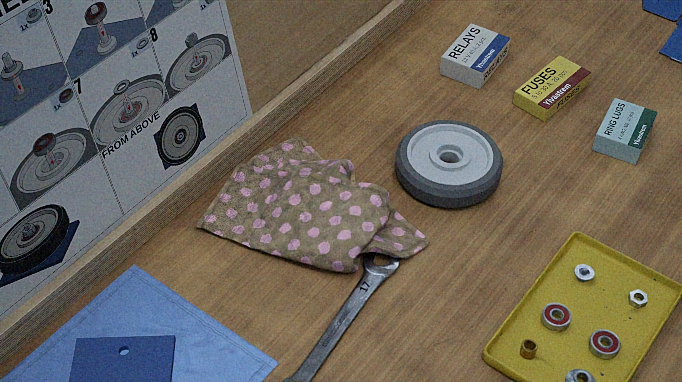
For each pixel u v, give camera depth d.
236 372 0.895
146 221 0.989
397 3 1.244
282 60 1.115
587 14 1.298
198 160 1.051
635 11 1.305
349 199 1.000
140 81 0.940
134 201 0.990
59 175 0.895
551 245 1.010
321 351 0.904
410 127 1.136
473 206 1.048
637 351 0.914
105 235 0.972
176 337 0.921
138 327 0.929
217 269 0.982
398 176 1.062
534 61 1.226
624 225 1.031
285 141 1.111
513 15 1.295
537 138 1.125
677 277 0.981
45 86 0.848
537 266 0.990
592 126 1.141
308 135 1.124
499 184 1.072
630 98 1.177
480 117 1.150
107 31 0.885
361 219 0.983
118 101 0.925
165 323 0.933
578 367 0.901
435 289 0.967
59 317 0.938
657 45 1.252
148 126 0.970
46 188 0.888
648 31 1.273
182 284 0.968
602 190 1.067
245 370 0.896
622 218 1.038
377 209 0.992
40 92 0.845
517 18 1.290
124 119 0.939
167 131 0.995
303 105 1.153
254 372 0.895
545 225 1.029
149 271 0.979
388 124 1.139
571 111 1.159
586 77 1.175
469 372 0.899
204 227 1.012
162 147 0.997
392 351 0.914
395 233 1.013
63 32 0.844
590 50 1.243
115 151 0.944
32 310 0.898
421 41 1.253
